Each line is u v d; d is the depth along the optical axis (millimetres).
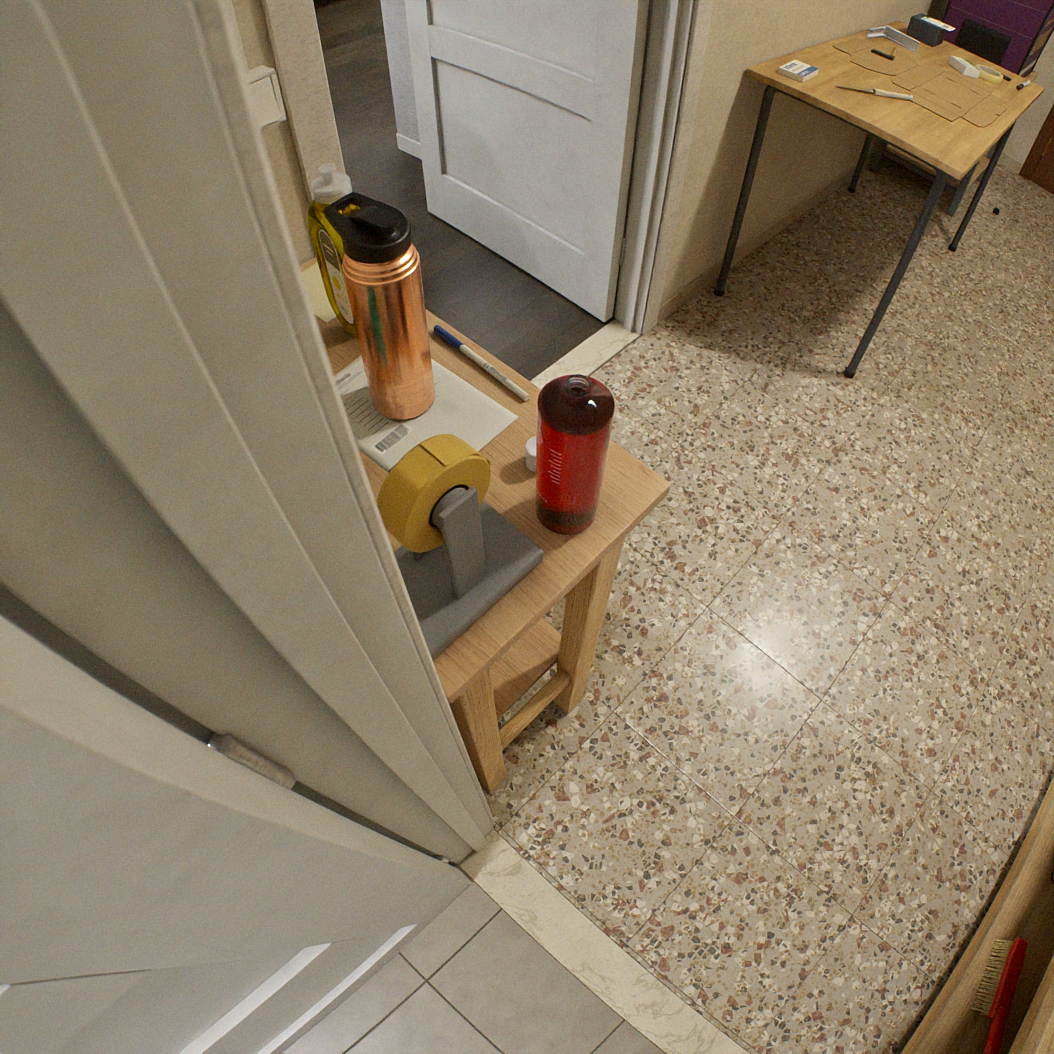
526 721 1121
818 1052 987
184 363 134
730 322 1988
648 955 1110
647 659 1425
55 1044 216
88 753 133
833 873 1178
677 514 1619
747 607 1490
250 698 264
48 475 134
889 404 1827
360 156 2522
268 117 689
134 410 131
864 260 2201
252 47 640
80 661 183
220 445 157
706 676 1404
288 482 203
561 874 1194
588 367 1874
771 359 1907
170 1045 419
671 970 1093
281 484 201
